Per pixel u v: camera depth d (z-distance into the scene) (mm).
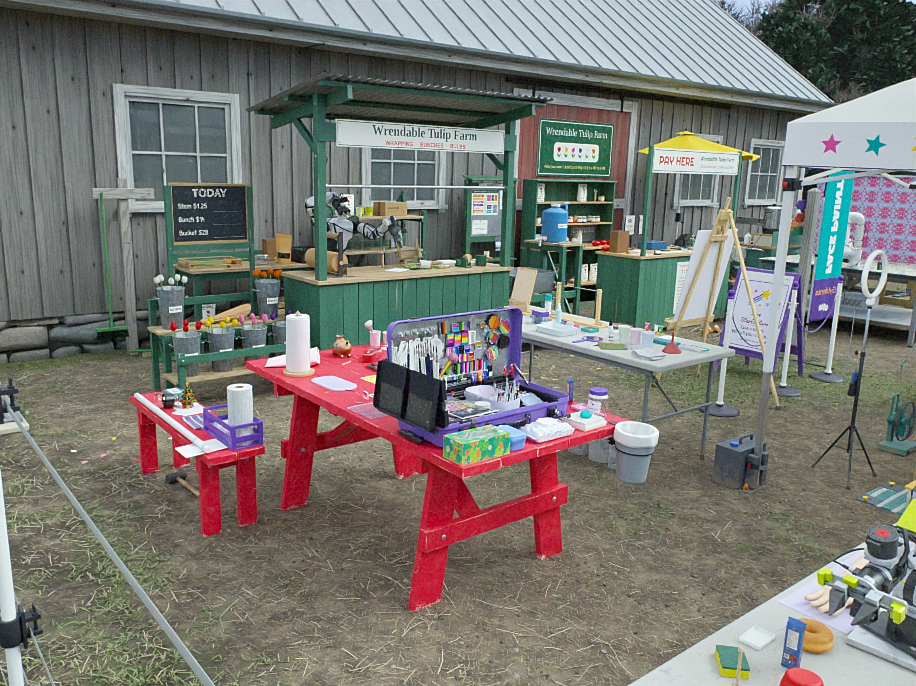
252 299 6245
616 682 2737
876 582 1534
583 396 6241
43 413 5462
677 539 3827
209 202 5893
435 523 3118
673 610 3200
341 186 5937
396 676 2737
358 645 2908
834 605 1526
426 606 3174
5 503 4022
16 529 3744
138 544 3630
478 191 9340
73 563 3443
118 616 3047
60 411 5515
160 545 3626
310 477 4087
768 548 3760
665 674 1619
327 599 3212
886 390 6650
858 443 5301
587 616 3140
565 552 3665
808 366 7450
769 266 10138
